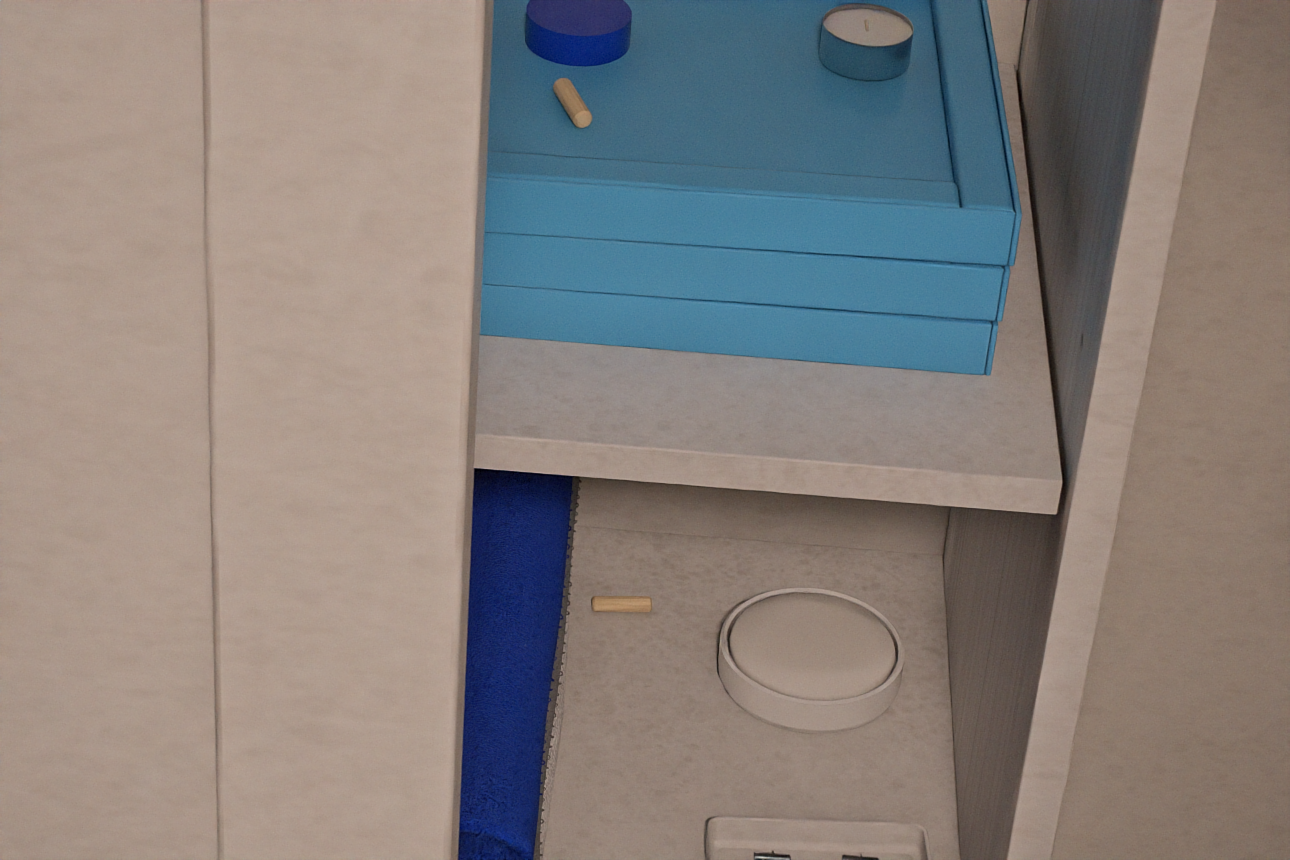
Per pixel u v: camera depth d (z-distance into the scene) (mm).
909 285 1174
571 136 1203
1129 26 1079
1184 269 1487
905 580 1558
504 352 1186
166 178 696
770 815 1405
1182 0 1009
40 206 702
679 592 1538
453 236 693
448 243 694
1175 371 1521
